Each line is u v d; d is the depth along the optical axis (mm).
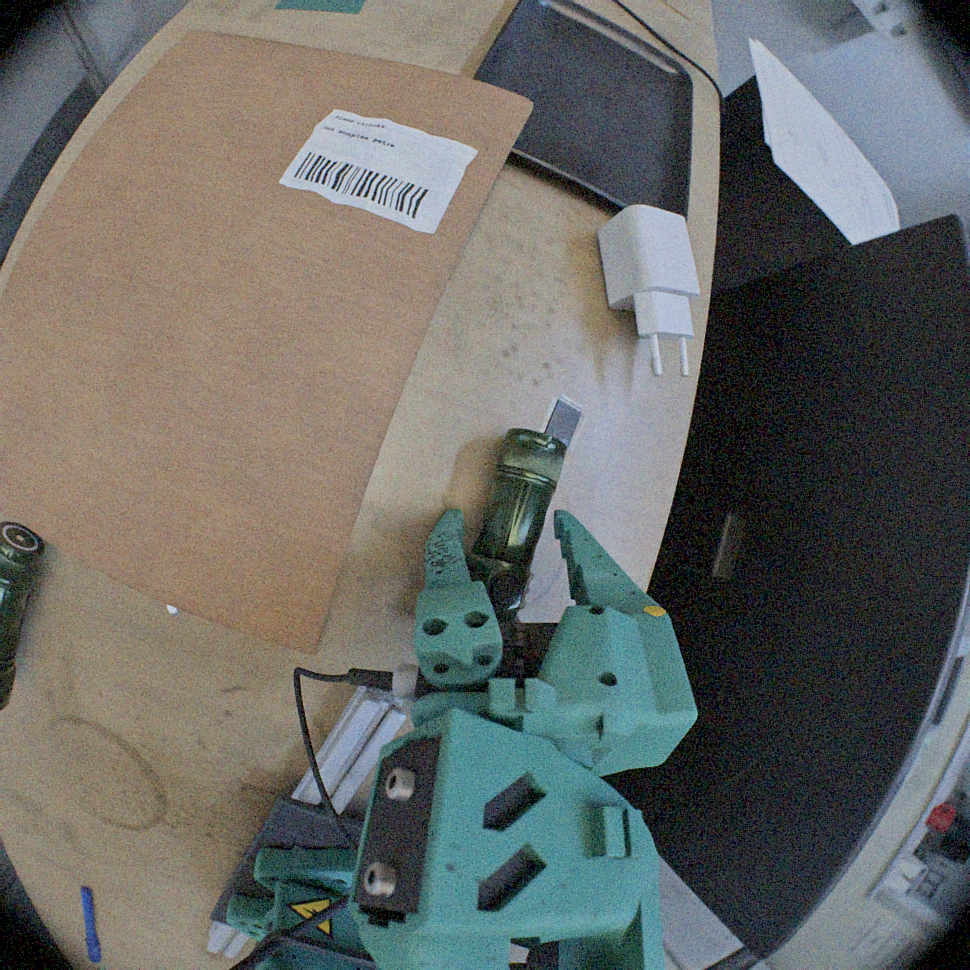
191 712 147
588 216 191
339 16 139
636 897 54
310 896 108
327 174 144
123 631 137
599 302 195
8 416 109
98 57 516
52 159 629
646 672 87
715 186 219
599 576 125
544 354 187
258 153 134
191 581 139
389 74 142
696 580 308
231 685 153
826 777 150
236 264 140
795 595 219
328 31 139
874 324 193
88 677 130
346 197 147
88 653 130
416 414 172
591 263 192
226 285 139
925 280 152
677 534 315
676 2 217
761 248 387
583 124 183
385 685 110
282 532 153
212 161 128
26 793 107
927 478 150
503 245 178
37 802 110
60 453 120
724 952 744
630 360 202
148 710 140
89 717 129
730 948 758
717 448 324
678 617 313
